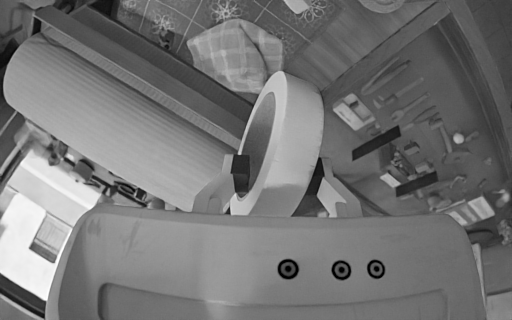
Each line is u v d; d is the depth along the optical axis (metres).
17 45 1.572
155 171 0.296
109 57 0.264
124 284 0.075
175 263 0.083
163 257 0.085
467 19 0.274
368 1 0.273
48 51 0.226
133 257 0.083
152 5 0.395
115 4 0.399
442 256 0.082
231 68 0.409
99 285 0.073
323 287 0.078
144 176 0.299
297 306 0.075
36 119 0.244
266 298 0.076
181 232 0.092
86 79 0.252
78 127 0.254
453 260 0.080
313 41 0.408
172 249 0.087
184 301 0.076
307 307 0.075
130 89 0.288
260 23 0.400
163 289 0.076
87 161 2.069
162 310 0.072
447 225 0.093
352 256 0.086
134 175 0.299
